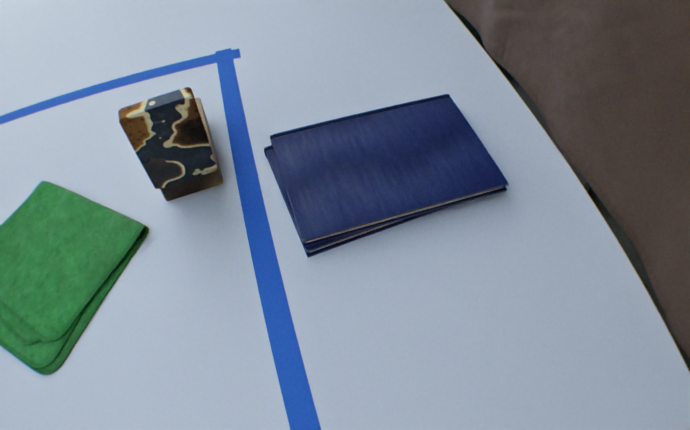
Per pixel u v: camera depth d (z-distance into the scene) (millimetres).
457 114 480
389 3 654
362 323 376
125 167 485
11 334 368
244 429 329
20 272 402
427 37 600
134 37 638
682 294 337
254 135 503
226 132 507
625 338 354
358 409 336
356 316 379
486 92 532
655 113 335
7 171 493
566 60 432
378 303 385
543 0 443
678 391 322
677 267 342
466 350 359
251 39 611
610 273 391
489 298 384
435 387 343
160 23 656
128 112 342
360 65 567
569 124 451
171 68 583
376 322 376
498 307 378
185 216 443
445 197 418
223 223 437
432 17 629
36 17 722
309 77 557
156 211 448
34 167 494
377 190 425
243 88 550
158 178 409
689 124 304
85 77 589
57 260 409
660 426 308
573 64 420
